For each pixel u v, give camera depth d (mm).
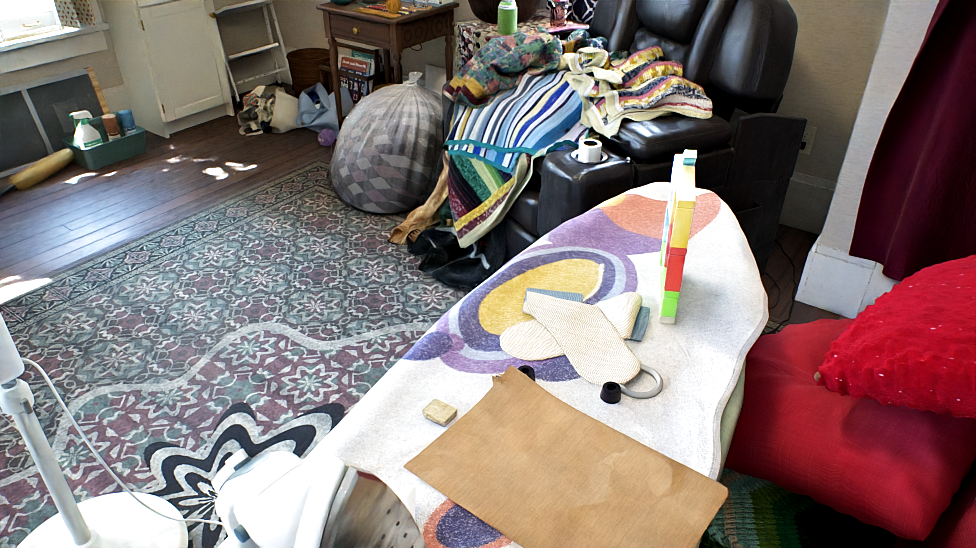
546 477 727
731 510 995
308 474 396
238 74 4375
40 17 3474
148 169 3487
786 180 2393
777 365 1043
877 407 870
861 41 2584
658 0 2399
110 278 2659
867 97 2158
